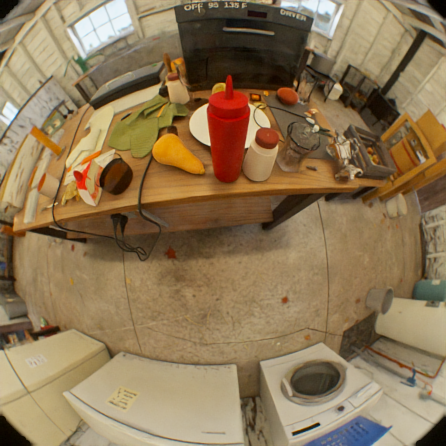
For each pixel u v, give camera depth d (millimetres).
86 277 1021
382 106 1083
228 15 121
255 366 839
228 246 1103
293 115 356
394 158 672
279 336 917
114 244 1107
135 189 307
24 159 280
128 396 306
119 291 1008
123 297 996
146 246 1105
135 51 699
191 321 965
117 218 367
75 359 386
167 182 308
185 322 962
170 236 1123
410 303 486
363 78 867
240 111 142
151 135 335
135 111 383
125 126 341
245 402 641
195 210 877
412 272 900
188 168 286
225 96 135
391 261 994
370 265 1012
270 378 598
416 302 416
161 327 944
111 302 977
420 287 661
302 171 313
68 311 892
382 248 1044
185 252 1095
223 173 270
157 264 1073
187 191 302
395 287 899
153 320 954
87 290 988
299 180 307
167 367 740
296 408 256
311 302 976
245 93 388
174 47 808
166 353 875
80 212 297
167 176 312
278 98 378
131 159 328
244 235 1120
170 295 1016
